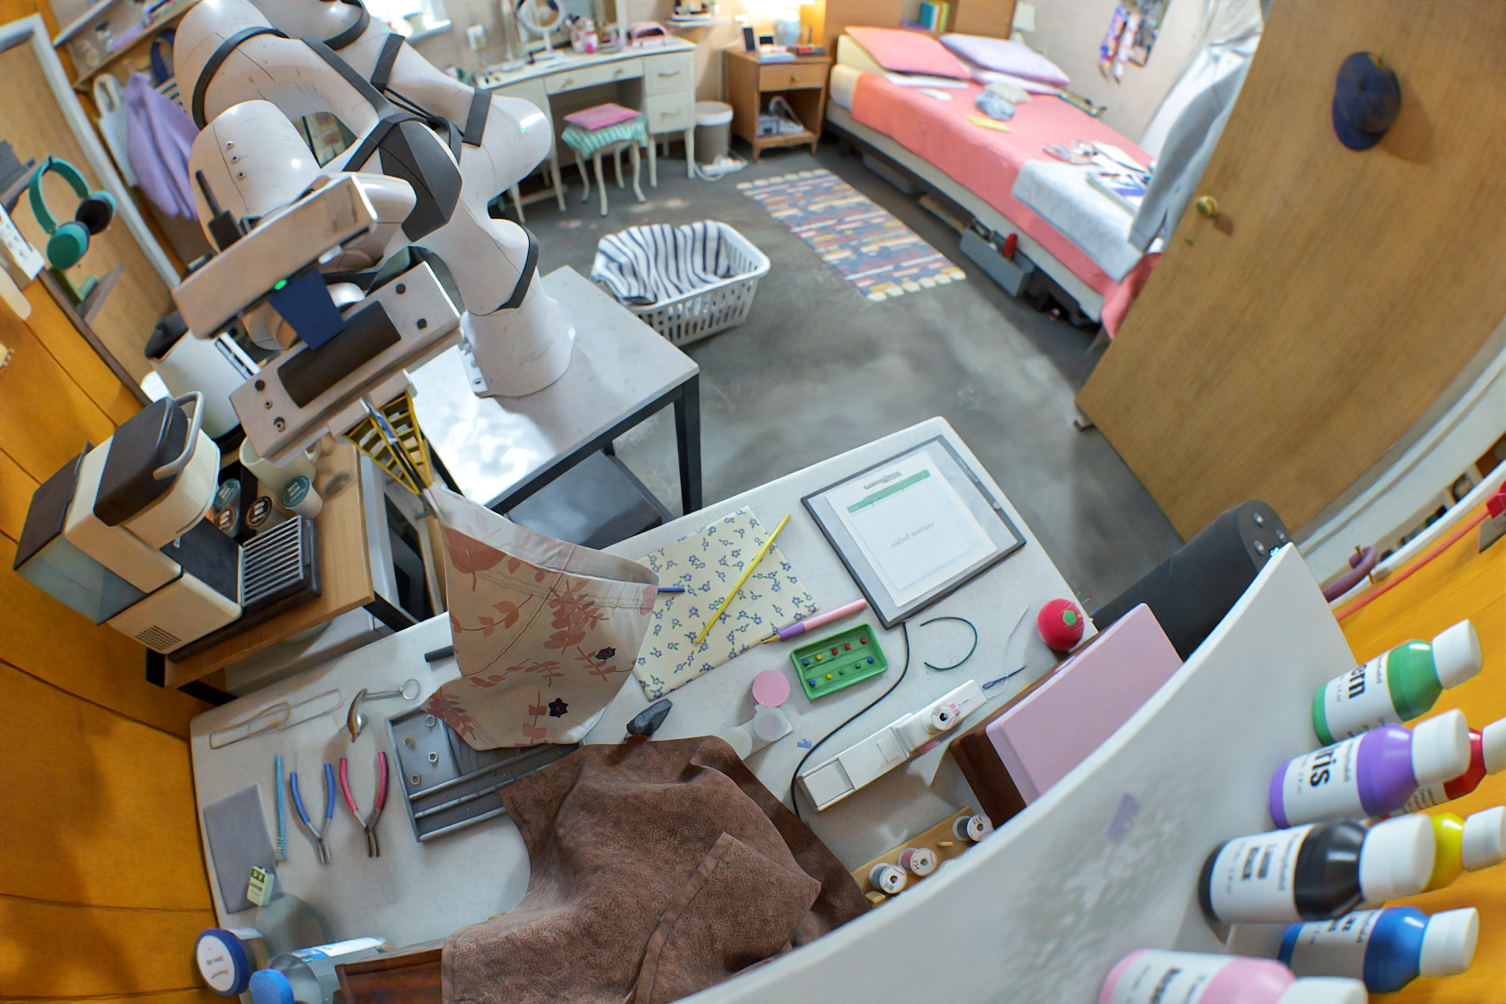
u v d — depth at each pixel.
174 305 1.826
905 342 1.903
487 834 0.512
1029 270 1.916
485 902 0.474
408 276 0.272
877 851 0.493
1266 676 0.165
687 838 0.432
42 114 0.697
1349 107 0.351
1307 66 0.415
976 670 0.582
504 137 0.502
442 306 0.280
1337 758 0.106
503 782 0.531
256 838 0.487
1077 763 0.407
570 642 0.482
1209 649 0.177
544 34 1.849
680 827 0.436
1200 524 1.350
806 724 0.565
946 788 0.519
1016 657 0.585
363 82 0.298
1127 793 0.153
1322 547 0.921
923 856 0.443
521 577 0.378
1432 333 0.412
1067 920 0.133
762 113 2.544
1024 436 1.678
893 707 0.568
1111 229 1.440
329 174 0.201
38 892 0.200
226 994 0.327
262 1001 0.253
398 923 0.456
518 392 0.774
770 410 1.745
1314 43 0.356
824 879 0.471
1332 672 0.158
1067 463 1.620
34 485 0.370
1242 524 0.448
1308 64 0.409
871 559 0.649
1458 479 0.455
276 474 0.609
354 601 0.585
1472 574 0.158
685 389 0.815
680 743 0.536
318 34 0.364
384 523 0.797
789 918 0.366
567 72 1.861
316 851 0.489
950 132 1.902
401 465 0.283
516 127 0.510
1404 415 0.557
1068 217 1.576
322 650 0.664
